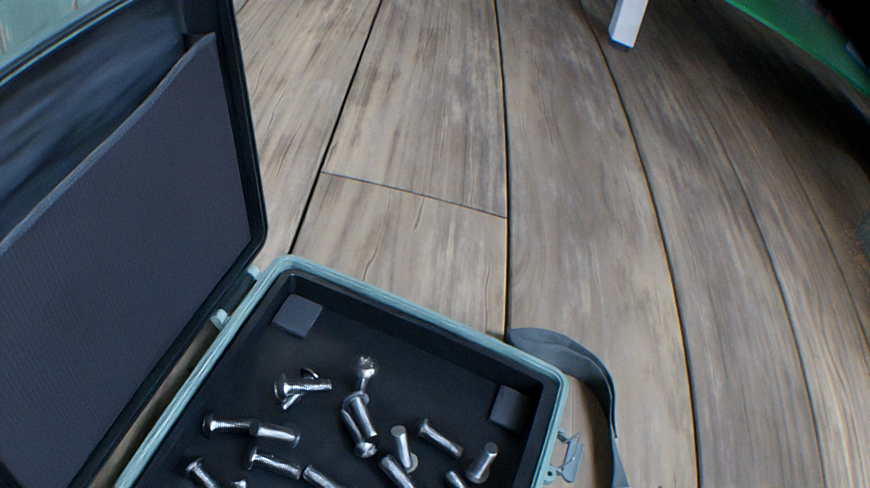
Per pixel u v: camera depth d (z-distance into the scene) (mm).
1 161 313
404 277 621
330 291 547
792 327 620
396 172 706
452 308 603
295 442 487
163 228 423
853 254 726
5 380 341
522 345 556
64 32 270
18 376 350
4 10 476
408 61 856
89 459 443
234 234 514
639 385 562
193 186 437
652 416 544
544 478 455
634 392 558
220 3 373
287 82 806
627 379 565
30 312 340
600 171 739
